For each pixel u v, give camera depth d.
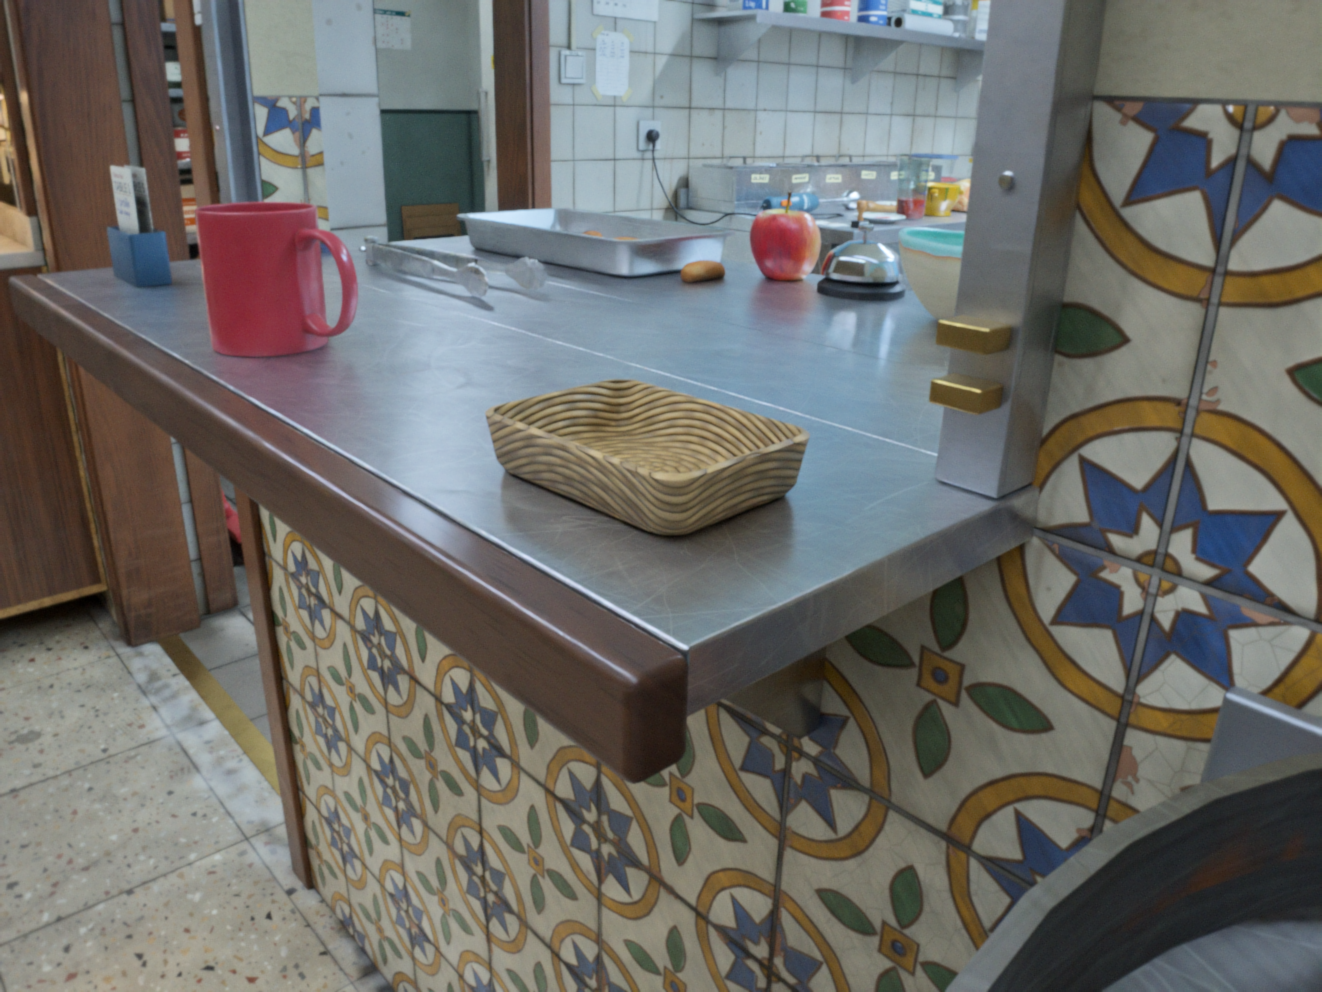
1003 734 0.517
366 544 0.427
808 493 0.453
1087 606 0.465
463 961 1.164
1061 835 0.504
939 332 0.428
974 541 0.436
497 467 0.476
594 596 0.354
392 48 5.643
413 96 5.815
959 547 0.428
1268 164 0.366
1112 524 0.447
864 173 3.311
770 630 0.349
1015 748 0.514
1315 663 0.393
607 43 2.748
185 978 1.398
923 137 3.857
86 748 1.899
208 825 1.708
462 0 5.847
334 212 1.151
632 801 0.802
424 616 0.400
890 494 0.454
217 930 1.486
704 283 0.995
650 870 0.806
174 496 2.232
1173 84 0.385
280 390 0.596
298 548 1.258
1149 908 0.080
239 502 1.362
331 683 1.281
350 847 1.384
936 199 3.027
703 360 0.688
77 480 2.225
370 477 0.458
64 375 2.147
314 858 1.535
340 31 1.095
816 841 0.646
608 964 0.897
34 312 0.901
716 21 2.991
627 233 1.208
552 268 1.067
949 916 0.574
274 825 1.715
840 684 0.598
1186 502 0.419
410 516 0.416
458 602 0.374
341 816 1.381
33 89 1.827
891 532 0.412
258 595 1.393
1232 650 0.418
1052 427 0.458
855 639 0.581
